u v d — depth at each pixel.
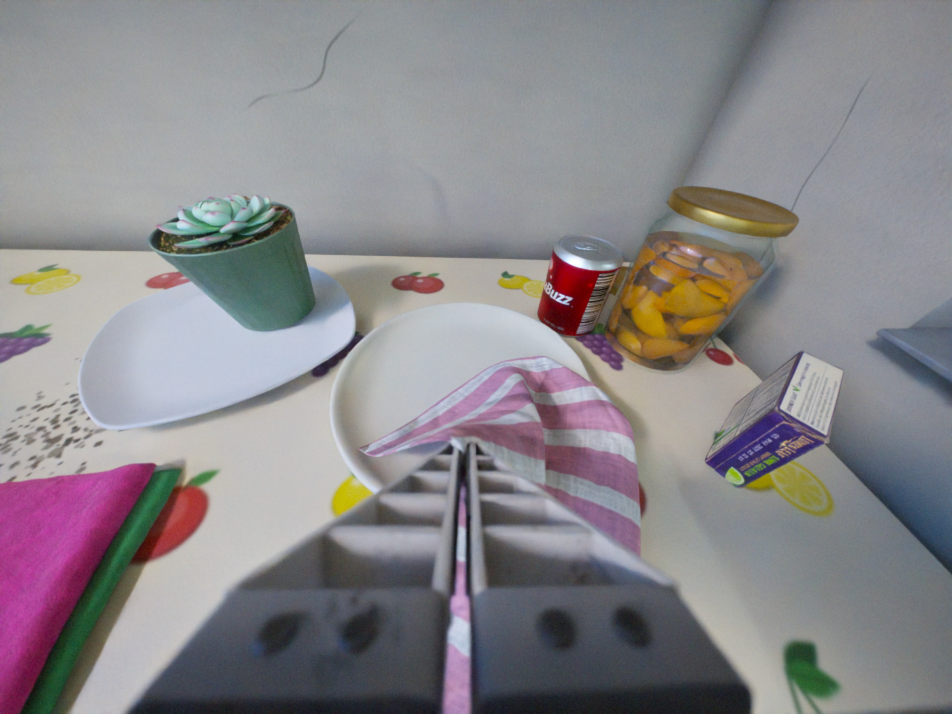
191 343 0.262
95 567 0.143
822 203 0.253
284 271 0.250
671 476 0.210
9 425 0.200
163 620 0.138
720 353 0.315
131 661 0.128
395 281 0.371
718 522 0.189
